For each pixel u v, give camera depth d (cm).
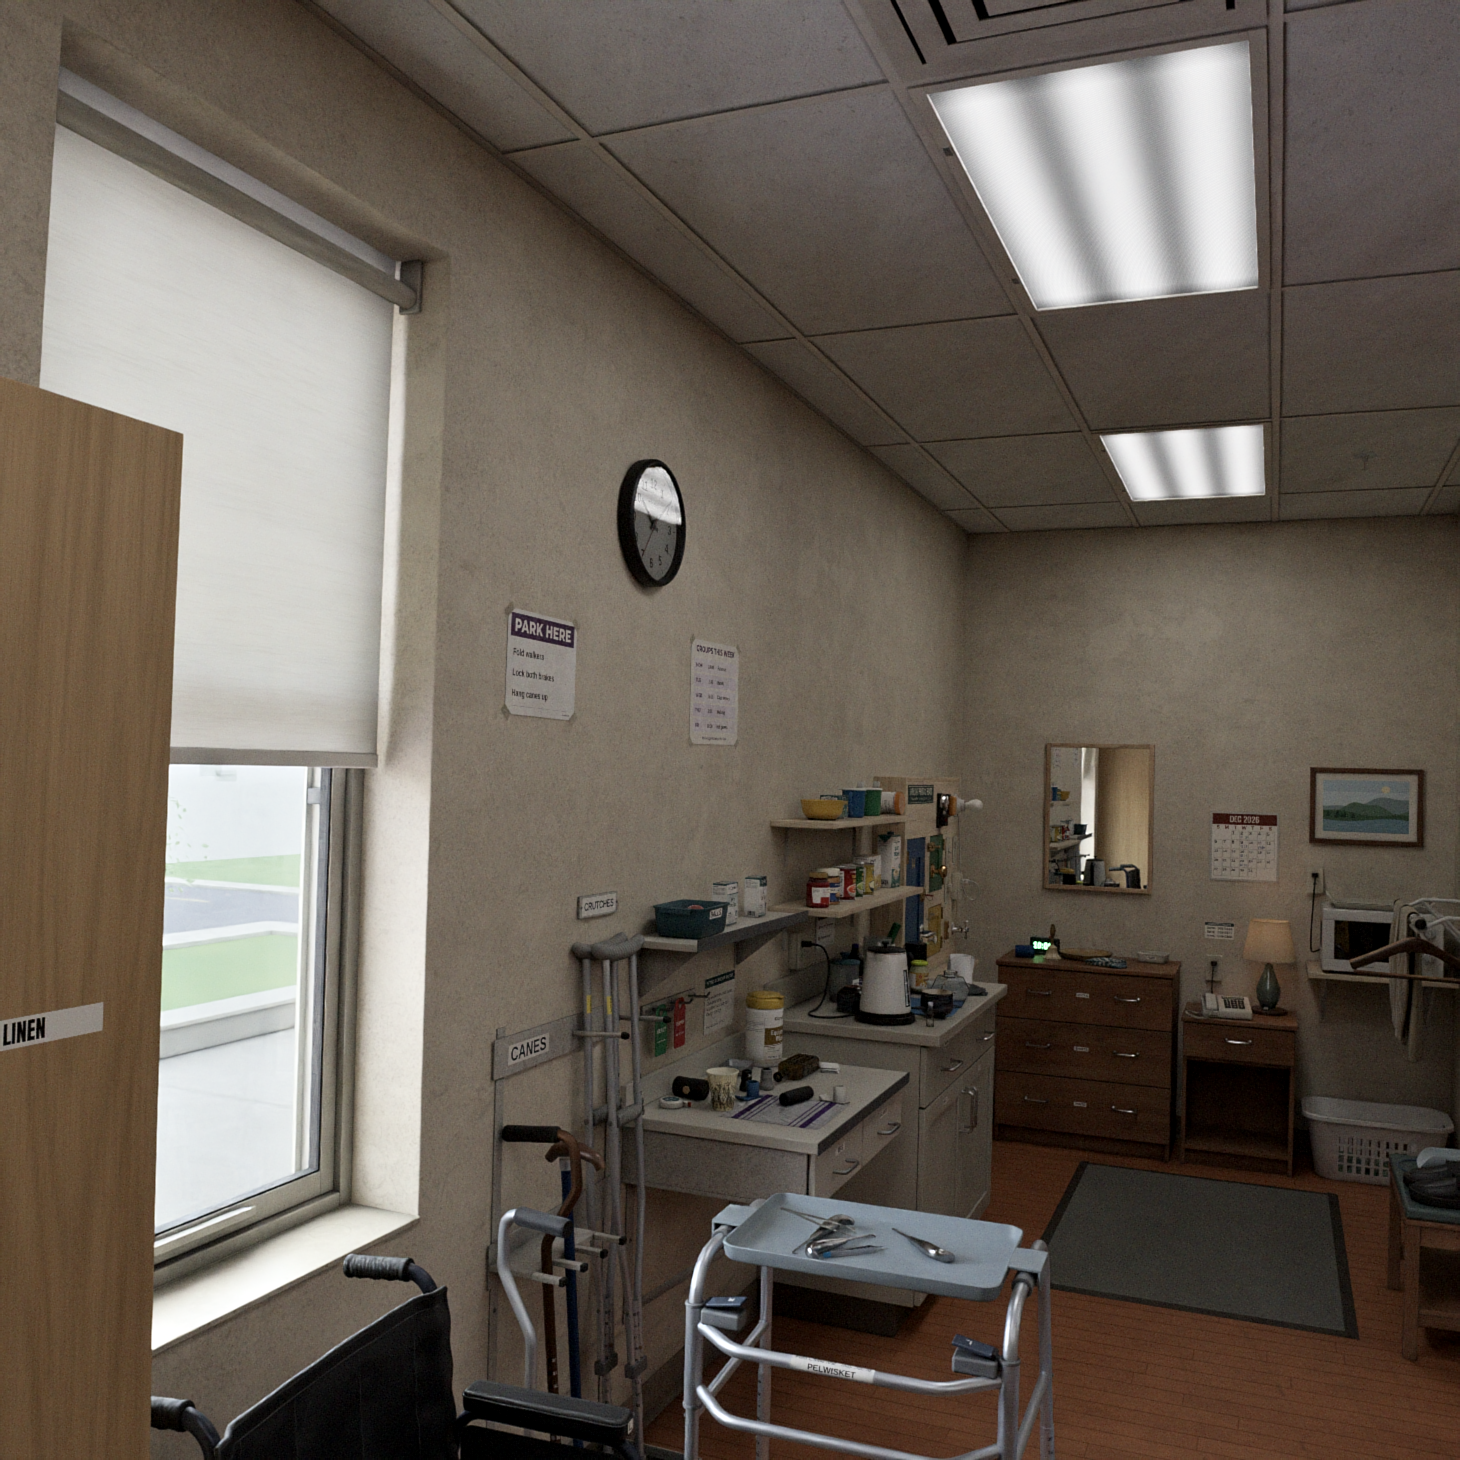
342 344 231.4
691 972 347.5
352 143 215.9
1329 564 581.7
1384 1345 376.6
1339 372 374.5
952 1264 213.1
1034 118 233.9
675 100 232.2
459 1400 249.2
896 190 266.2
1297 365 369.7
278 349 216.5
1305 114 229.3
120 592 115.4
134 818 117.2
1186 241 285.6
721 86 226.9
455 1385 248.0
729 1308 209.6
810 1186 293.1
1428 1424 329.1
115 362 185.8
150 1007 119.1
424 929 238.6
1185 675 604.3
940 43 208.1
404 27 210.3
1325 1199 509.6
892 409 428.8
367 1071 242.4
